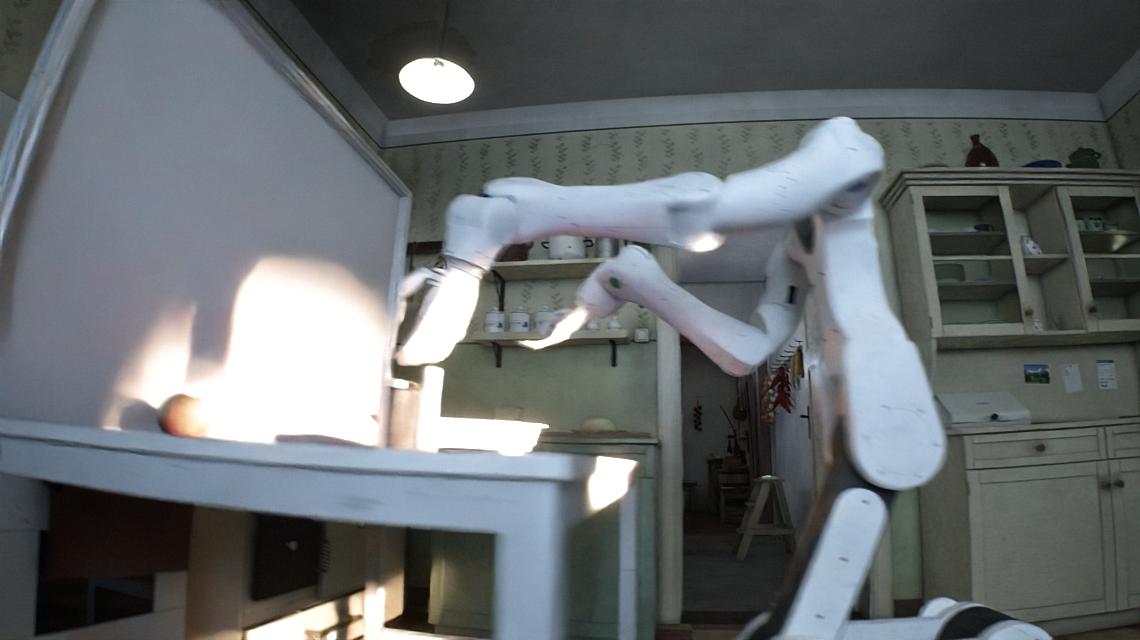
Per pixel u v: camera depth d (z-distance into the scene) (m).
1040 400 2.488
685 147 3.150
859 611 2.555
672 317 1.200
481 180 3.292
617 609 2.083
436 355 0.906
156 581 1.104
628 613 1.514
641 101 3.224
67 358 0.761
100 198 0.824
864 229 0.990
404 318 3.138
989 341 2.447
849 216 0.983
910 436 0.871
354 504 0.462
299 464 0.468
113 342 0.851
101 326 0.828
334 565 1.734
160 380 0.951
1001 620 0.810
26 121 0.658
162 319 0.961
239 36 1.146
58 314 0.748
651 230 0.844
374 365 1.780
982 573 1.936
